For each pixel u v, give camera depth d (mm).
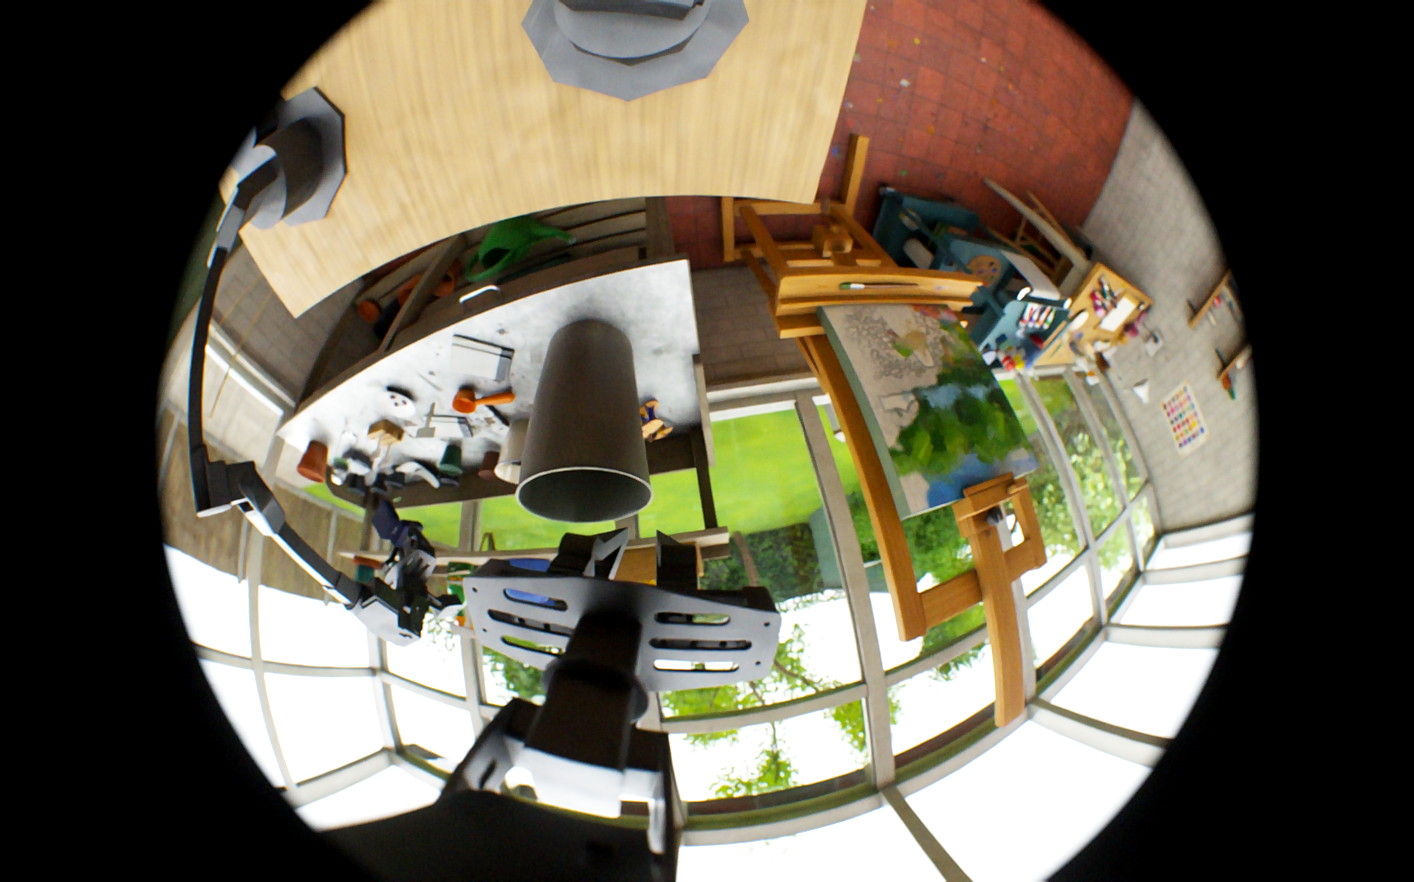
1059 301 610
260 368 324
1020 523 487
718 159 283
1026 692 507
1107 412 2904
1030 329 772
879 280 610
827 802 500
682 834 446
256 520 84
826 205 802
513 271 973
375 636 703
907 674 650
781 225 1199
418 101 107
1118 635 384
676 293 488
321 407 444
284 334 430
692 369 675
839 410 621
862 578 793
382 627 222
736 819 503
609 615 118
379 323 801
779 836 430
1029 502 484
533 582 114
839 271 586
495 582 113
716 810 567
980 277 912
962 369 562
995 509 416
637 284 459
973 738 500
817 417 1026
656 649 121
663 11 81
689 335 582
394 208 204
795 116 233
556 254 966
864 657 692
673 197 1031
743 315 1227
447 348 467
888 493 532
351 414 514
